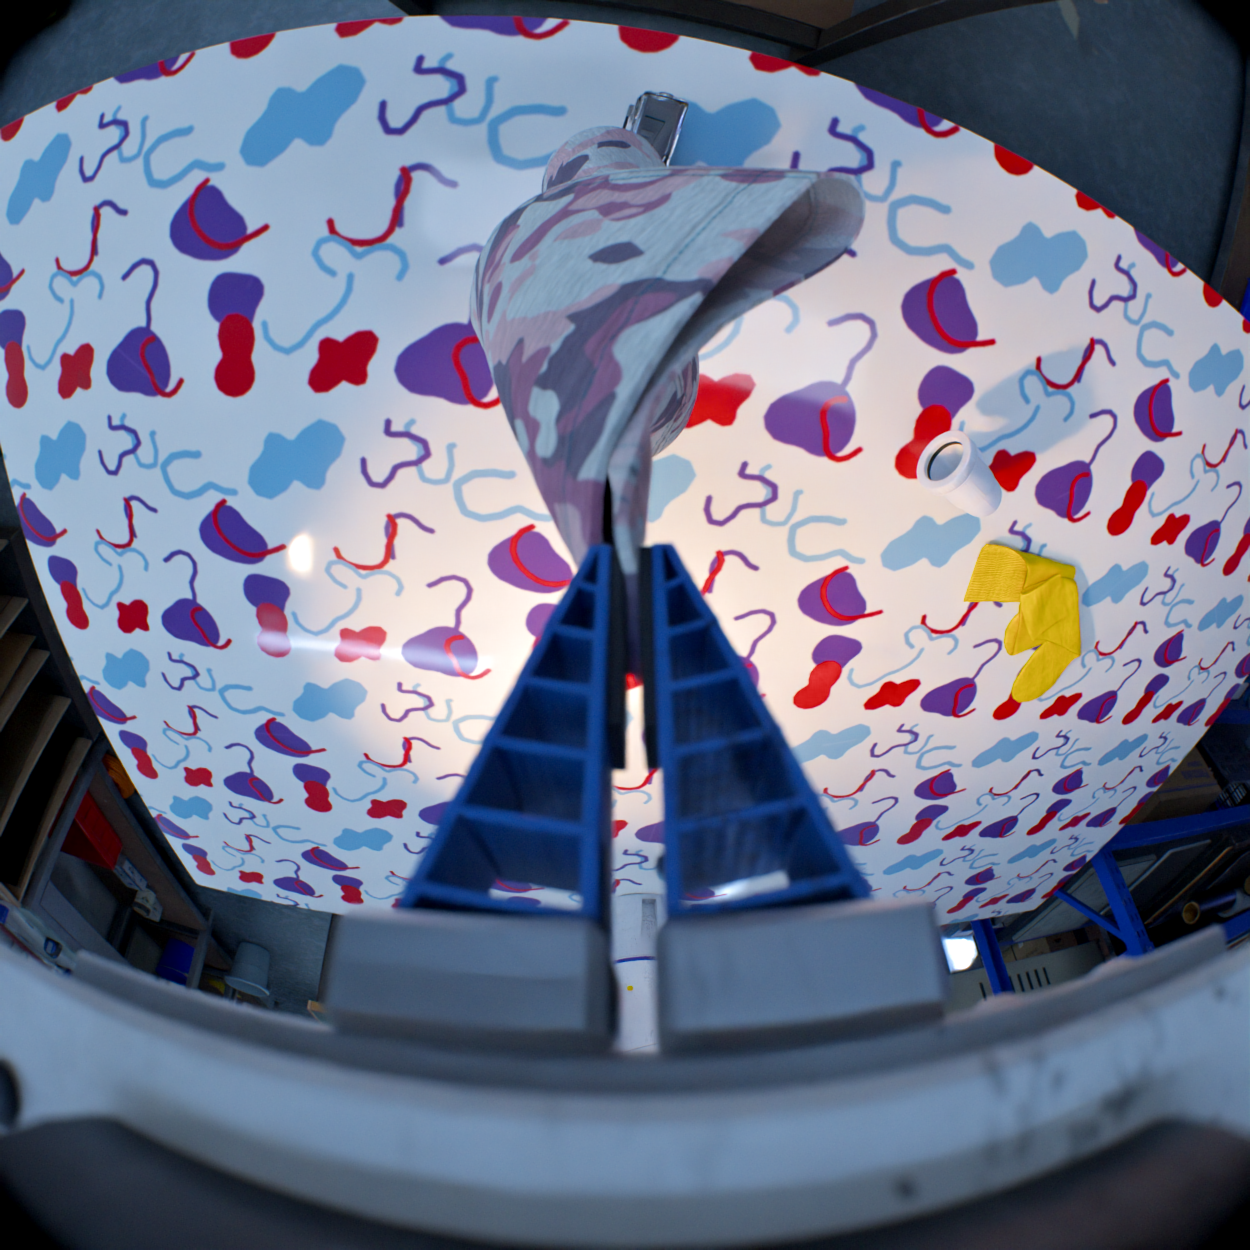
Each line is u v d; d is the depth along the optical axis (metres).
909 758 0.833
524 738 0.079
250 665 0.667
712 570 0.620
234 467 0.513
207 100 0.295
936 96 0.853
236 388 0.466
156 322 0.412
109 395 0.444
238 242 0.385
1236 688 0.826
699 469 0.551
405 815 0.856
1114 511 0.586
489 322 0.197
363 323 0.447
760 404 0.514
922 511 0.585
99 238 0.346
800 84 0.341
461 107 0.345
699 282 0.120
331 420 0.497
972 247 0.419
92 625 0.613
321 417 0.494
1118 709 0.814
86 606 0.594
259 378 0.463
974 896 1.181
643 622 0.085
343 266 0.414
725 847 0.066
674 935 0.050
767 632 0.673
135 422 0.467
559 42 0.317
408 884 0.057
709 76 0.339
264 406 0.480
